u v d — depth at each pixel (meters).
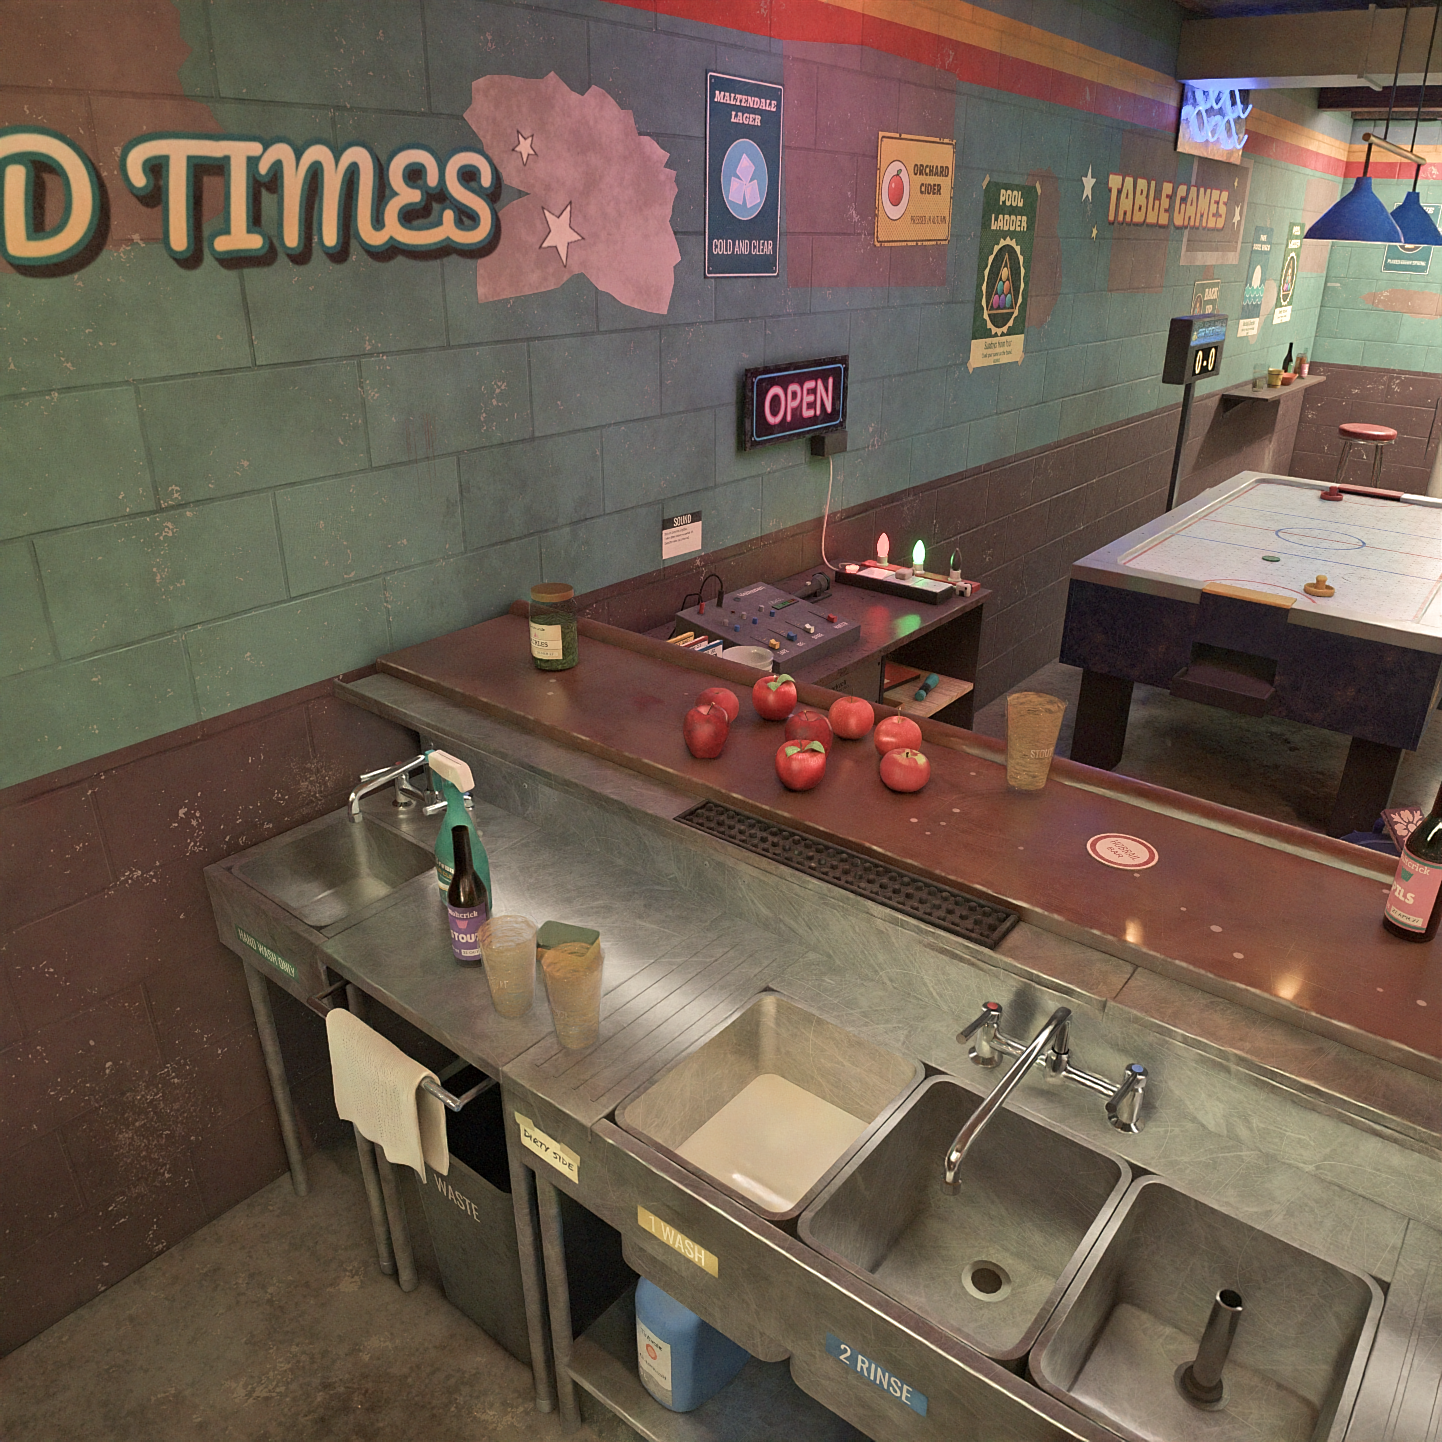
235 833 2.017
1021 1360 1.102
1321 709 3.372
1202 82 4.557
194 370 1.735
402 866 2.079
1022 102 3.576
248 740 1.989
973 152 3.416
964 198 3.445
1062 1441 1.033
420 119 1.923
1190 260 5.238
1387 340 7.418
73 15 1.460
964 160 3.386
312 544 1.988
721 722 1.708
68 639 1.691
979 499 4.084
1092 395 4.689
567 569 2.513
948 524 3.939
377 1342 1.958
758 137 2.623
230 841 2.013
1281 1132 1.320
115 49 1.514
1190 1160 1.335
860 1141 1.367
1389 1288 1.162
